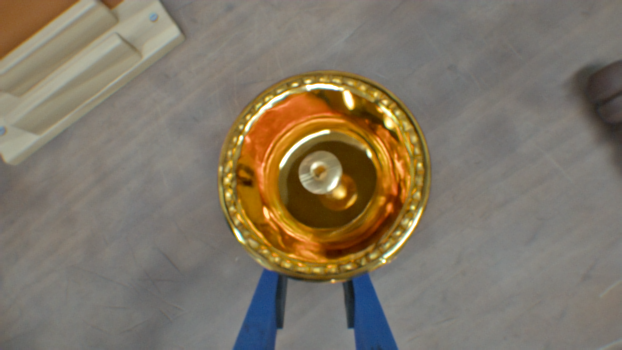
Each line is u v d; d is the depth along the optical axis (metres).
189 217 0.258
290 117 0.152
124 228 0.263
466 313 0.225
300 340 0.236
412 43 0.255
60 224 0.270
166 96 0.274
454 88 0.246
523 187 0.231
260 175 0.153
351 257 0.130
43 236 0.271
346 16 0.264
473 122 0.241
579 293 0.218
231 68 0.270
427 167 0.130
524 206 0.230
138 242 0.260
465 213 0.234
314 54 0.263
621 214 0.222
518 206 0.230
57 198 0.274
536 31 0.245
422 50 0.253
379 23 0.260
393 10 0.260
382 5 0.262
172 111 0.272
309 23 0.267
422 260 0.233
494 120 0.240
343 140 0.157
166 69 0.278
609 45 0.237
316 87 0.141
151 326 0.250
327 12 0.267
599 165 0.227
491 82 0.244
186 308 0.249
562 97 0.236
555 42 0.242
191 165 0.263
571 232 0.224
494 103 0.241
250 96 0.265
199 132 0.266
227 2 0.279
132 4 0.278
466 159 0.238
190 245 0.255
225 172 0.140
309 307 0.238
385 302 0.232
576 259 0.221
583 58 0.238
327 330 0.234
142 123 0.274
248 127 0.142
